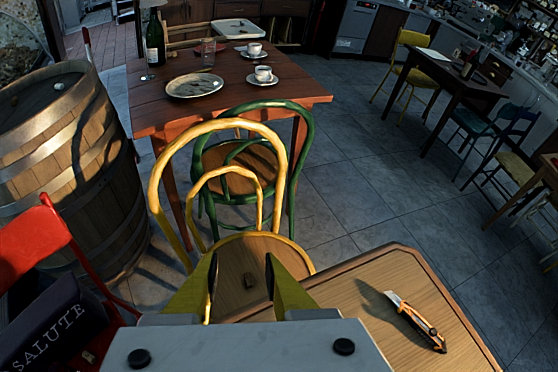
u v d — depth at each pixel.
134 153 1.384
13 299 0.671
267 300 0.510
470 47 2.690
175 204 0.963
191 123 0.721
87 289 0.516
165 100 0.661
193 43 0.891
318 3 2.149
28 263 0.391
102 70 1.662
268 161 1.060
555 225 2.583
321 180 1.738
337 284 0.570
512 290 1.871
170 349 0.061
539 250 2.235
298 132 1.042
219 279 0.794
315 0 2.287
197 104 0.689
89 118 0.507
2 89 0.306
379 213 1.762
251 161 1.031
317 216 1.598
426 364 0.555
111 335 0.610
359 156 1.970
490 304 1.737
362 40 2.689
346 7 2.150
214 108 0.700
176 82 0.692
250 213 1.467
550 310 1.938
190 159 1.500
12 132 0.292
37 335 0.391
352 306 0.560
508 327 1.707
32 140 0.358
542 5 1.916
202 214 1.370
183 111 0.659
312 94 0.875
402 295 0.608
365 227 1.673
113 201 0.760
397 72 2.045
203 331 0.070
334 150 1.919
